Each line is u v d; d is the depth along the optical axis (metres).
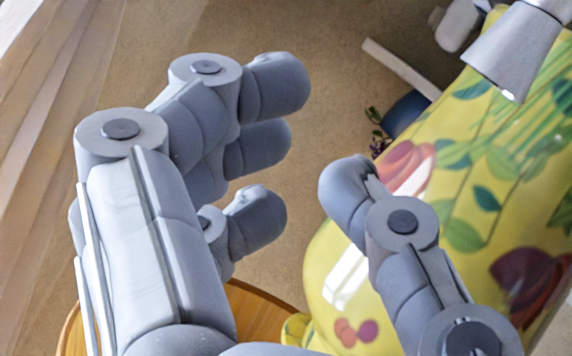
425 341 0.108
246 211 0.154
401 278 0.122
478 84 0.356
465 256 0.355
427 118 0.398
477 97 0.354
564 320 0.833
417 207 0.129
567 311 0.827
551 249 0.331
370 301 0.404
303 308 1.152
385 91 0.953
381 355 0.402
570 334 0.830
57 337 1.562
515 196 0.332
